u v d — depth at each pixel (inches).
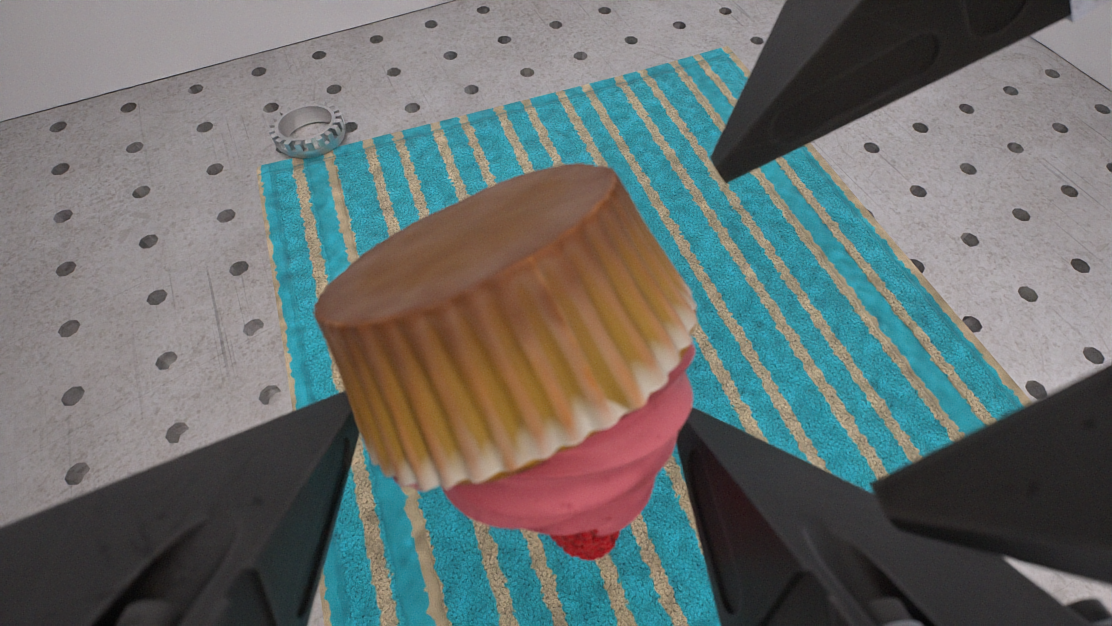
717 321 13.36
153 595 2.25
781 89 3.84
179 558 2.40
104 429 12.02
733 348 13.00
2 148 16.20
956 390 12.53
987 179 16.02
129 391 12.47
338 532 10.87
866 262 14.29
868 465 11.65
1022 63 18.71
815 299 13.70
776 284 13.91
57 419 12.12
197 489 2.80
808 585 2.67
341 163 15.83
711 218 14.96
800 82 3.79
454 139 16.36
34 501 11.26
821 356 12.92
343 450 3.83
